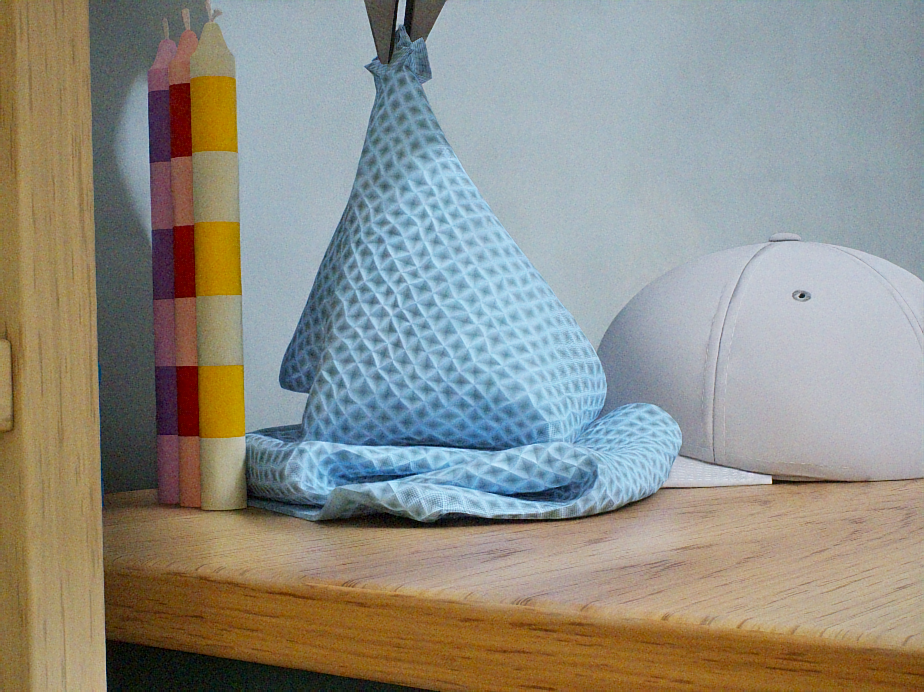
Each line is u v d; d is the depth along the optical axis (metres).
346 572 0.462
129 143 0.800
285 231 0.884
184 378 0.667
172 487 0.682
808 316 0.717
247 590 0.468
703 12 1.248
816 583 0.419
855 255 0.762
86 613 0.346
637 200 1.167
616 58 1.149
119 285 0.793
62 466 0.342
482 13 1.027
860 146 1.466
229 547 0.528
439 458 0.633
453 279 0.665
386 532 0.559
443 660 0.420
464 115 1.011
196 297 0.655
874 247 1.486
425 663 0.424
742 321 0.722
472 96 1.017
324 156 0.910
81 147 0.348
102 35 0.788
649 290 0.771
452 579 0.443
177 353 0.670
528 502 0.580
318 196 0.905
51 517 0.340
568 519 0.584
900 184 1.535
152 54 0.812
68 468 0.343
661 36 1.198
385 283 0.666
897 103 1.533
